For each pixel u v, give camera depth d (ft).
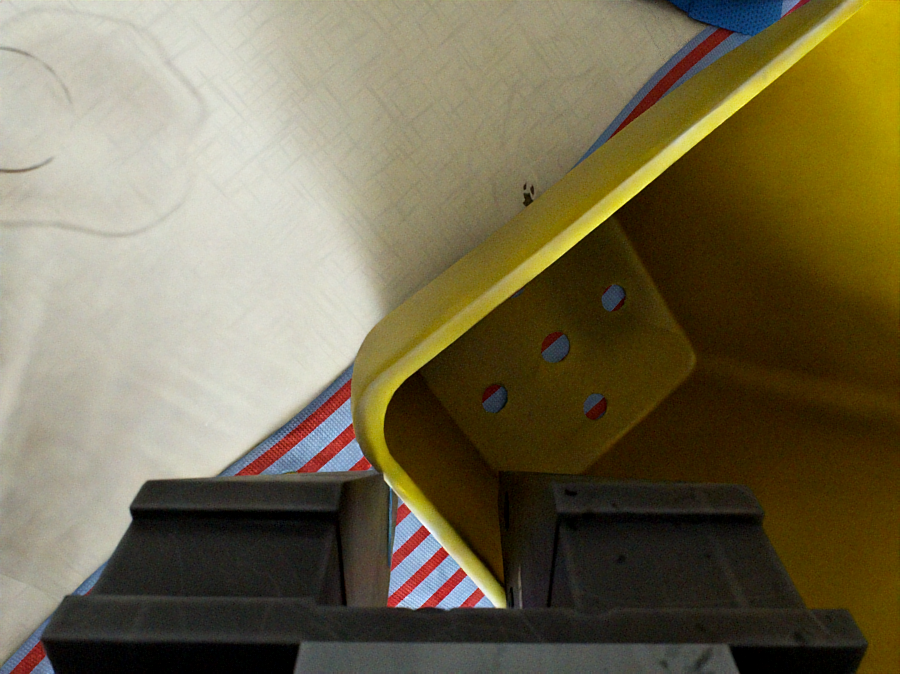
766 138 0.791
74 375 0.876
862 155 0.716
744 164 0.839
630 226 1.065
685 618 0.212
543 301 1.059
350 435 1.000
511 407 1.066
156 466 0.924
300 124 0.922
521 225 0.596
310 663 0.197
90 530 0.909
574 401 1.101
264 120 0.907
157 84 0.860
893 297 0.807
